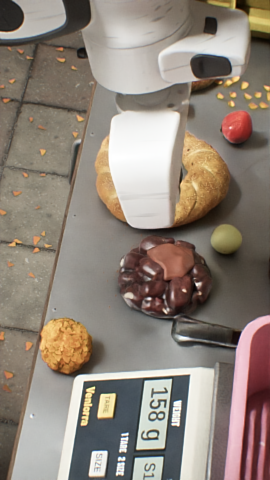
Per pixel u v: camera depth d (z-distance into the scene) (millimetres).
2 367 2118
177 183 969
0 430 2035
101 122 1387
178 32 890
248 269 1272
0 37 869
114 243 1273
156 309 1204
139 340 1196
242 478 983
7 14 852
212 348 1201
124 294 1217
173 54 890
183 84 971
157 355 1187
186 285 1209
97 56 904
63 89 2596
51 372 1159
